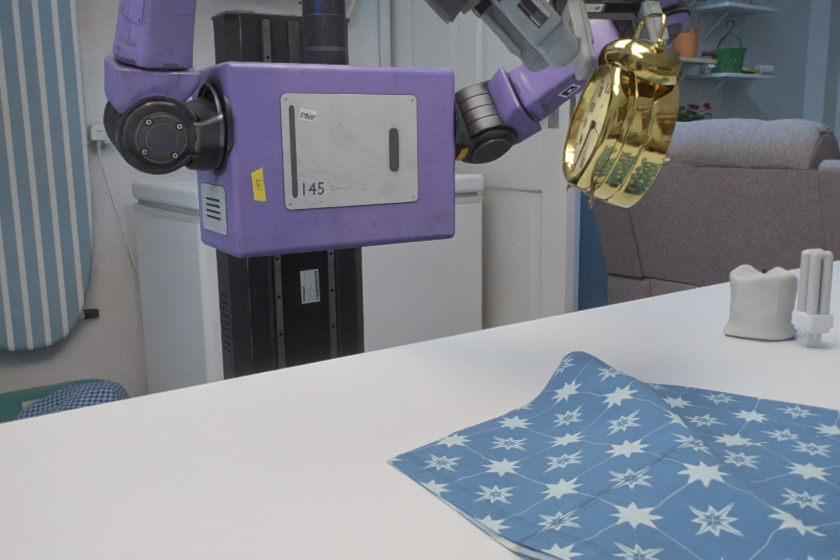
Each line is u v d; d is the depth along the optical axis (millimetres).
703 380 740
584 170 671
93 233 2467
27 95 2229
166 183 2183
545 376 759
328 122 1041
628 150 648
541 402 669
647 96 646
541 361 808
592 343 874
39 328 2339
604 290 3668
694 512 448
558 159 2336
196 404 693
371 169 1083
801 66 4667
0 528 478
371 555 442
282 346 1256
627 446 532
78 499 515
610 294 2735
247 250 1012
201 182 1106
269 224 1022
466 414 660
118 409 683
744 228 2234
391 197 1105
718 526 435
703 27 4083
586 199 3691
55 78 2264
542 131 2378
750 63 4366
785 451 565
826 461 547
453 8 655
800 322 841
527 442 591
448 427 631
